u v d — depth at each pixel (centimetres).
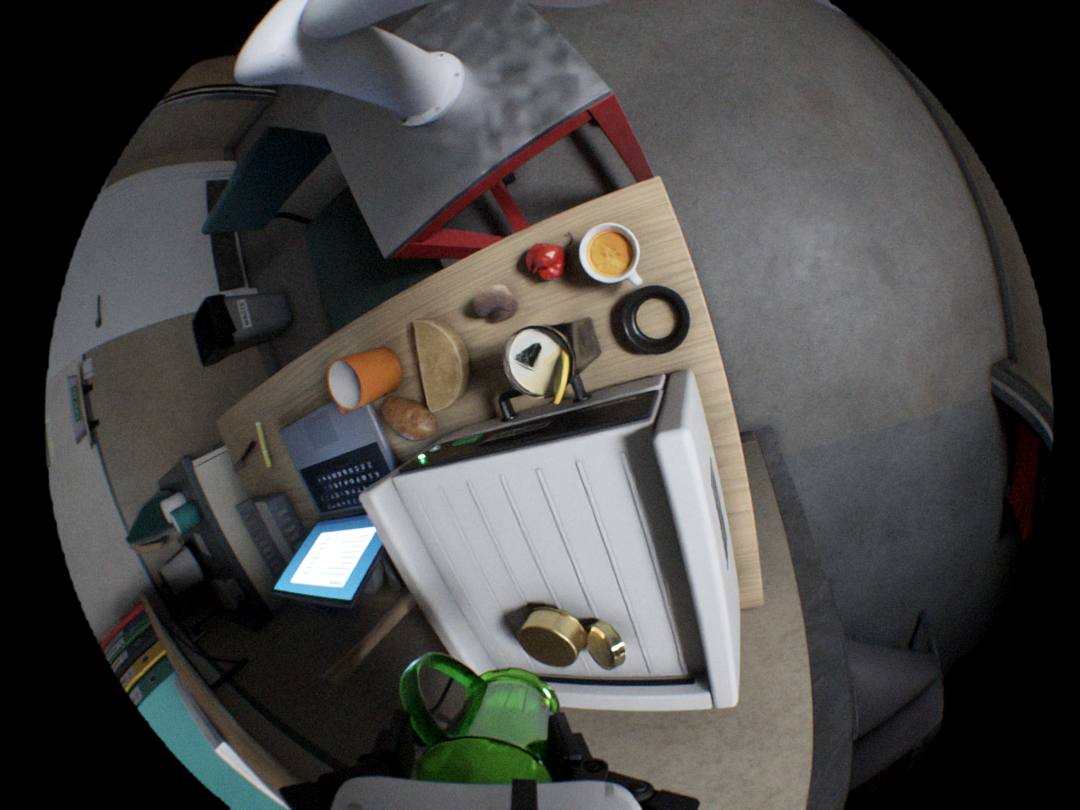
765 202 92.2
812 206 87.2
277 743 44.8
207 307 132.1
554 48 34.4
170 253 126.6
